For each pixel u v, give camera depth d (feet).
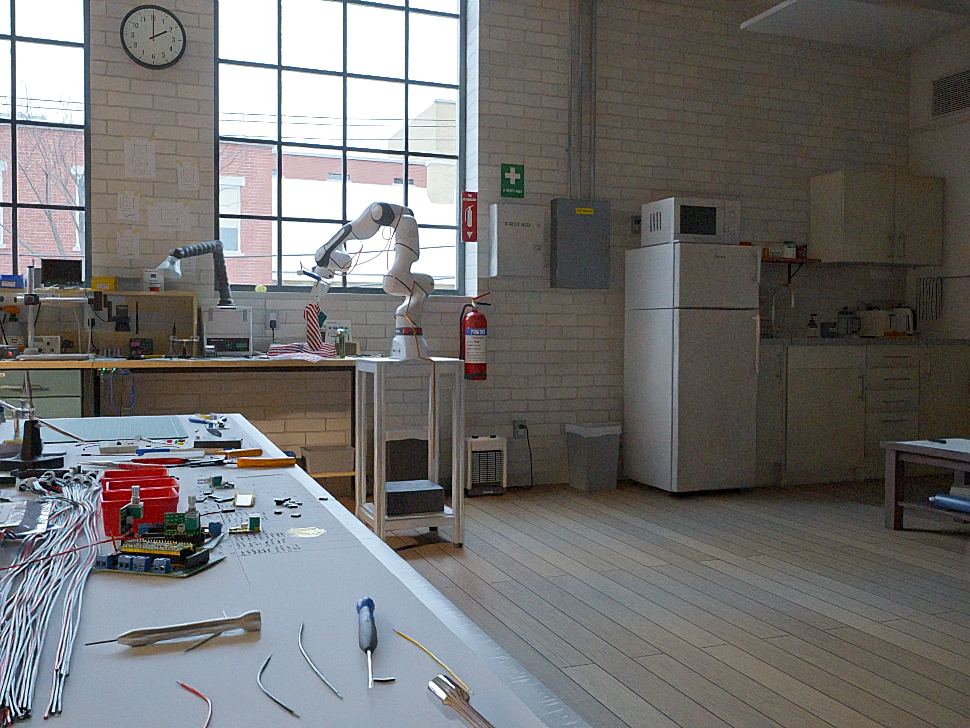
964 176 19.748
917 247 19.902
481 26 17.213
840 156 20.450
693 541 13.101
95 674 1.575
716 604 10.060
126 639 1.700
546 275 17.862
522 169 17.600
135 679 1.553
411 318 12.735
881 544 12.983
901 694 7.574
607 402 18.446
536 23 17.627
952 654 8.530
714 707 7.288
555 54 17.794
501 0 17.347
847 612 9.799
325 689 1.515
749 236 19.605
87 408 12.882
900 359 18.787
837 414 18.180
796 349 17.759
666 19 18.690
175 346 15.230
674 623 9.393
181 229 15.339
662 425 16.803
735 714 7.156
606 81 18.223
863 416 18.470
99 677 1.561
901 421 18.681
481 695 1.494
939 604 10.110
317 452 15.311
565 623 9.372
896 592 10.570
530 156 17.662
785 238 19.957
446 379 17.162
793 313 20.097
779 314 19.958
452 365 12.503
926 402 19.084
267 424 15.966
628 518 14.700
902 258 19.753
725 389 16.703
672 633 9.079
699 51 19.005
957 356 19.369
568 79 17.813
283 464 4.001
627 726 6.926
